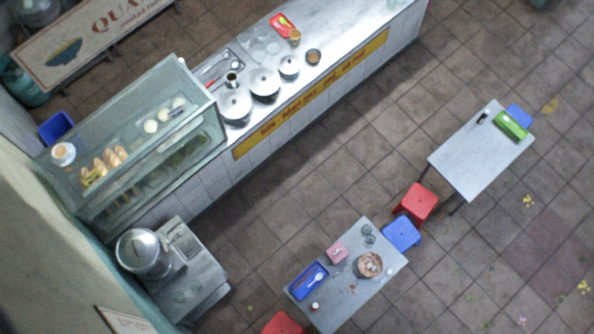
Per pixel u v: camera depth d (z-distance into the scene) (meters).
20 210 2.118
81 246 2.708
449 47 4.852
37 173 3.043
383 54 4.491
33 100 4.444
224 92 3.574
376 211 4.330
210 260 3.586
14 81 4.203
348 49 3.839
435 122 4.597
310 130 4.560
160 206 3.579
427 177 4.430
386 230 4.023
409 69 4.768
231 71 3.636
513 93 4.702
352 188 4.393
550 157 4.500
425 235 4.267
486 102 4.668
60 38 2.027
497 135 4.019
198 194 3.909
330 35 3.877
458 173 3.914
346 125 4.579
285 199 4.358
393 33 4.274
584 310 4.066
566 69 4.796
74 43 2.104
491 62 4.806
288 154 4.487
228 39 4.856
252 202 4.347
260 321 4.033
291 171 4.437
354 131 4.561
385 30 4.071
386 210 4.334
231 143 3.592
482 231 4.280
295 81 3.748
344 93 4.540
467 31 4.914
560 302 4.090
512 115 4.353
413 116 4.614
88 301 2.061
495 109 4.092
